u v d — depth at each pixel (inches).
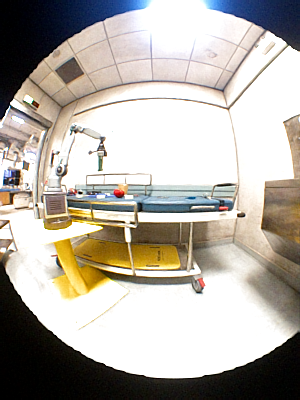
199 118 54.65
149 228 53.38
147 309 17.31
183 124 53.85
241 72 28.61
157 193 52.56
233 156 57.00
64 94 29.70
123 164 51.44
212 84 51.24
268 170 34.29
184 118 53.83
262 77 18.25
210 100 53.21
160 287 27.34
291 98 11.55
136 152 51.94
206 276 32.50
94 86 39.98
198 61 31.59
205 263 41.29
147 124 52.01
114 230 51.57
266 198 17.79
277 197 14.75
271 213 16.06
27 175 88.21
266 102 24.78
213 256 46.37
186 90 53.48
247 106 37.95
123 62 27.78
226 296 20.66
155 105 52.01
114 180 51.16
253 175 44.31
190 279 31.61
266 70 13.11
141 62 31.39
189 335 8.79
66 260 14.30
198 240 55.97
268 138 31.17
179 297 22.96
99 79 35.22
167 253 38.63
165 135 53.11
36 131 42.57
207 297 21.92
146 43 16.29
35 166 33.58
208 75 42.91
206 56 26.26
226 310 15.09
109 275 28.57
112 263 27.67
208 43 15.38
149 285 27.82
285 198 12.74
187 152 54.37
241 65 24.65
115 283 24.97
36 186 36.13
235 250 48.77
